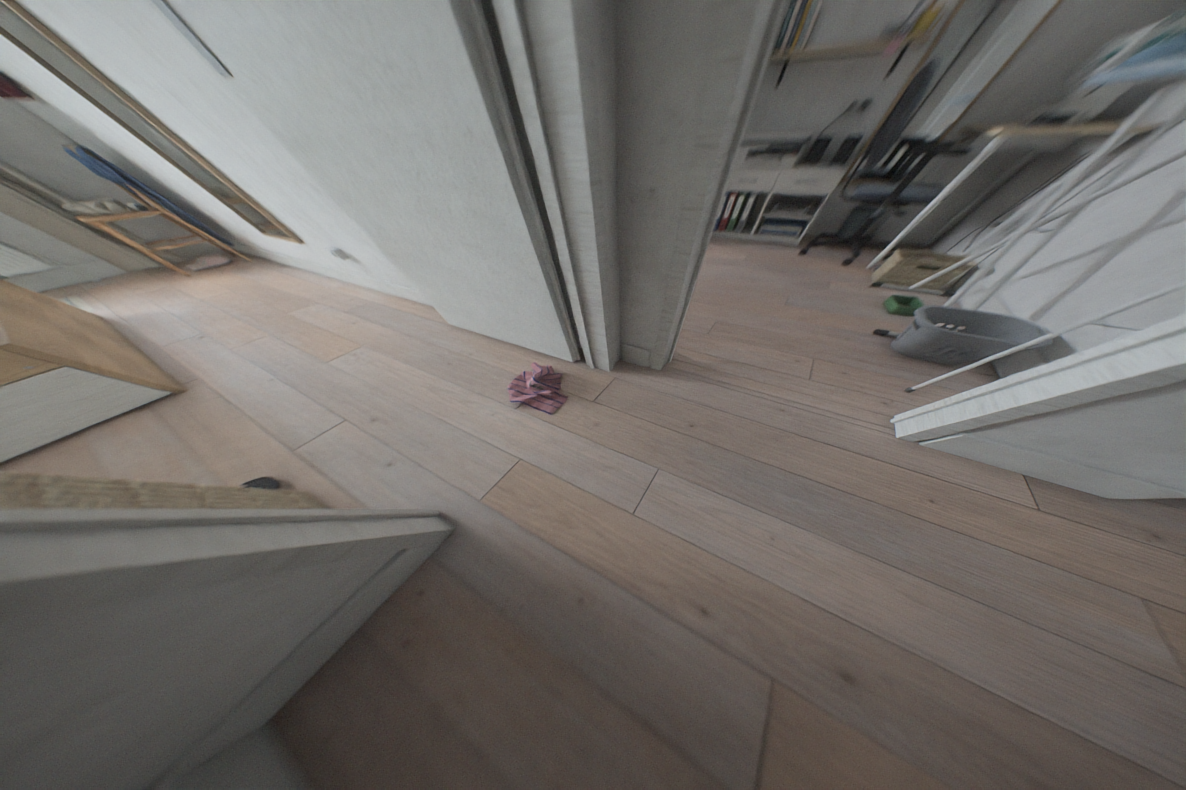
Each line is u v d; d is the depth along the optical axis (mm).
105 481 431
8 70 1221
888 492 672
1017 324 908
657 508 662
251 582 315
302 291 1690
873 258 1773
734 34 305
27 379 780
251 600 326
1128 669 449
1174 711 416
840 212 1965
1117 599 512
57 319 1117
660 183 477
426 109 428
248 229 1745
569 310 955
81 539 221
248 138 887
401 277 1348
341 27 378
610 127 424
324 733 428
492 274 763
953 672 453
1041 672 449
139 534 249
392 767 403
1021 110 1333
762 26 316
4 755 220
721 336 1185
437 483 729
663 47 341
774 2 309
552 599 540
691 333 1209
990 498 653
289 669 419
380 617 529
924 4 1214
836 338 1146
